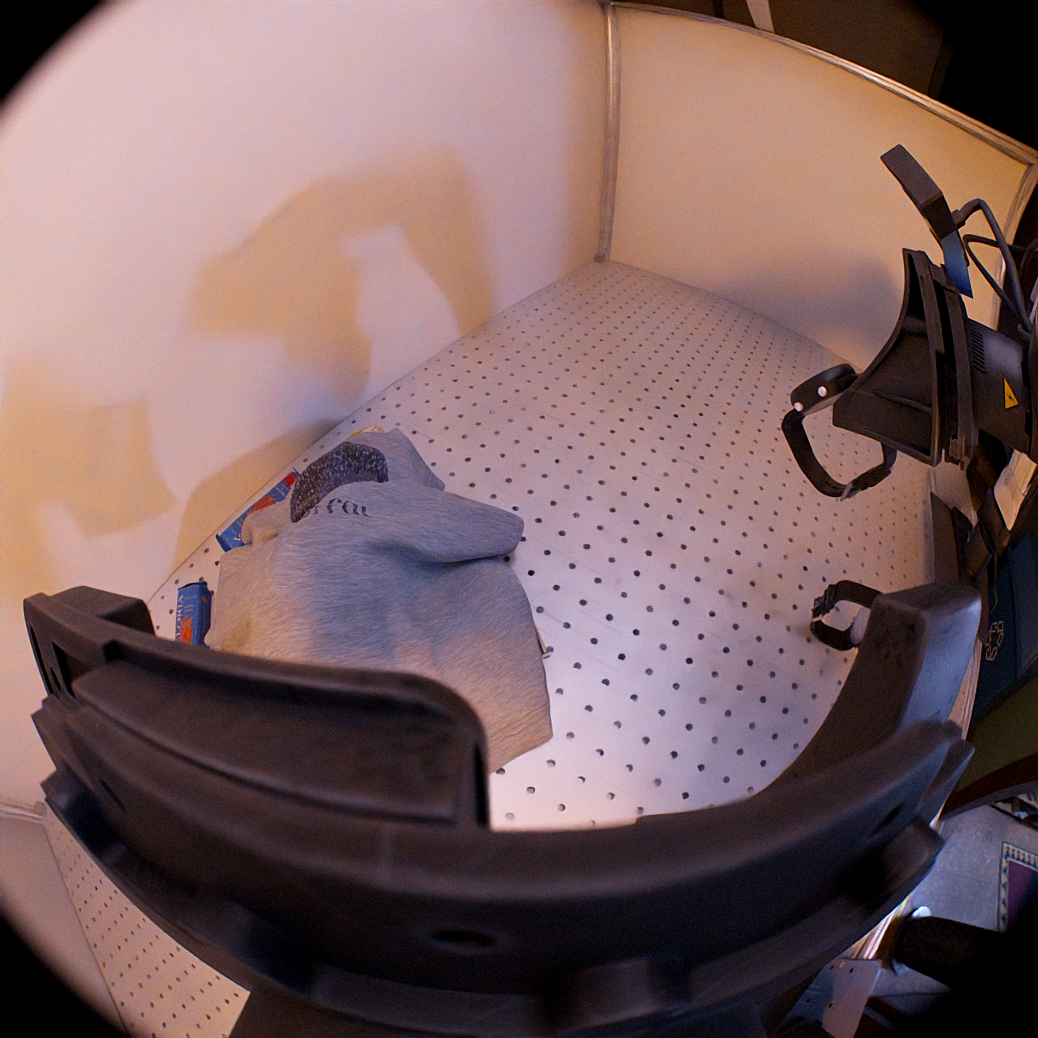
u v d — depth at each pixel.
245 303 0.340
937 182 0.175
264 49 0.112
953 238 0.065
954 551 0.370
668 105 0.530
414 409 0.543
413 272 0.503
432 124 0.376
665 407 0.550
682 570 0.403
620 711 0.324
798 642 0.351
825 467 0.496
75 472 0.238
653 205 0.732
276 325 0.385
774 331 0.719
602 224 0.809
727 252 0.713
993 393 0.081
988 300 0.255
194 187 0.212
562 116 0.527
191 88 0.091
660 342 0.653
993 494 0.252
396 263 0.473
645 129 0.605
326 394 0.489
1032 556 0.407
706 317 0.724
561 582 0.397
